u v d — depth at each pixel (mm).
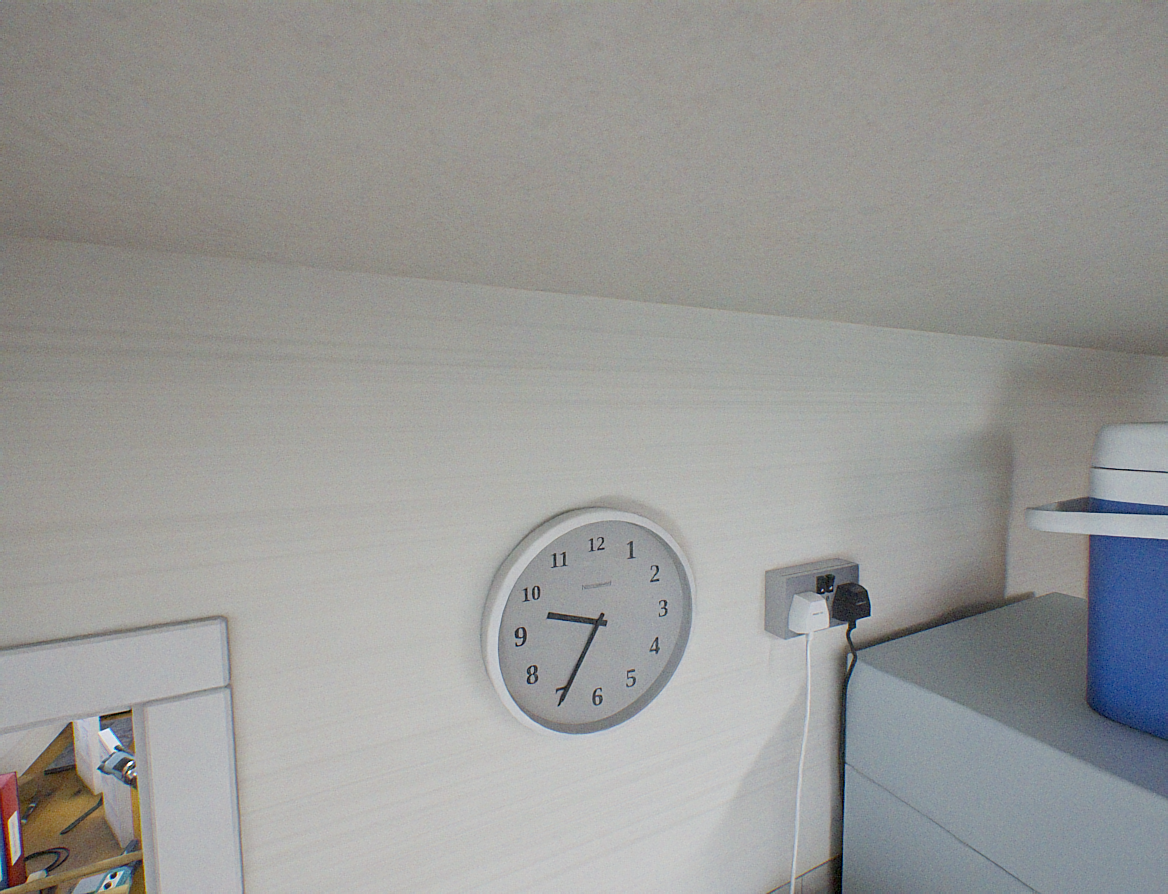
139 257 416
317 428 479
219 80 212
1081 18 184
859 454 807
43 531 401
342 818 508
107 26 183
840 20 184
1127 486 566
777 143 266
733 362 687
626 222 370
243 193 317
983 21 185
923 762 670
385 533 510
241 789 469
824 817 821
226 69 206
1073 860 533
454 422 533
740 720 730
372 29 186
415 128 249
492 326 544
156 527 431
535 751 594
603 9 178
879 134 258
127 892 1279
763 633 740
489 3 175
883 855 727
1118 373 1172
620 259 456
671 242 413
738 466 701
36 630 402
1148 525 545
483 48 196
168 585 437
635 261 462
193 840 442
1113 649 586
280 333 461
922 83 219
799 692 779
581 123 246
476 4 175
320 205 336
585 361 593
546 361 572
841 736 775
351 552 497
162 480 431
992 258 464
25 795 1806
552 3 175
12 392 389
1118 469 580
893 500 849
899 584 869
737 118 243
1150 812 480
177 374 431
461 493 540
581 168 290
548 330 571
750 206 344
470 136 256
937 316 732
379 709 517
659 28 186
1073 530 600
